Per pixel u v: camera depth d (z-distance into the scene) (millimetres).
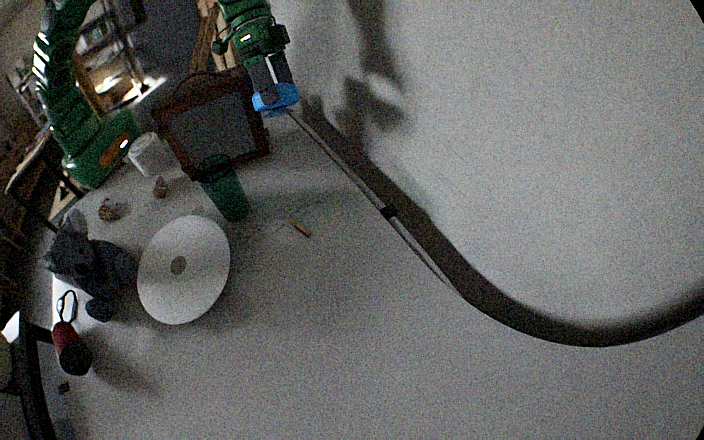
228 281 378
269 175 506
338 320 347
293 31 546
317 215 450
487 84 228
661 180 68
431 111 340
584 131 144
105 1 1054
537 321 304
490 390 188
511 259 326
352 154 655
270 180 498
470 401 190
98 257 314
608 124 112
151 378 269
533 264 285
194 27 2345
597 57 86
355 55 411
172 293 330
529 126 208
